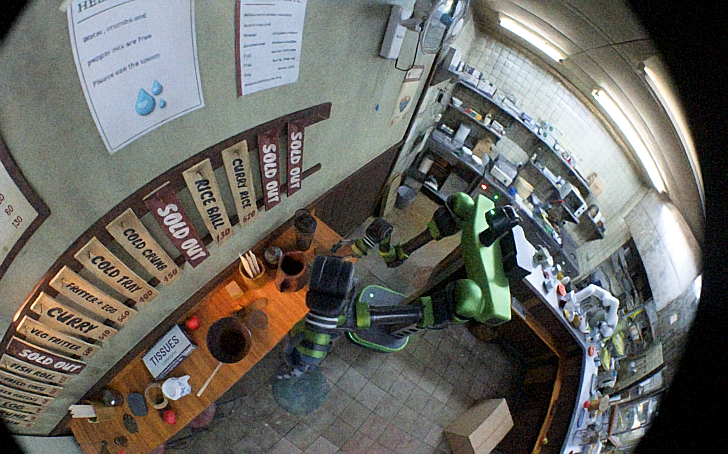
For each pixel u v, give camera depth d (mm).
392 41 565
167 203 380
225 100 374
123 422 350
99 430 260
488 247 618
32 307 120
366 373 1466
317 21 371
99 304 310
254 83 394
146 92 226
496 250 619
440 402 1326
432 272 2071
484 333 1596
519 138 1816
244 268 814
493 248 622
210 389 582
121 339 445
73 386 241
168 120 297
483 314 513
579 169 1330
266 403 1223
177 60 231
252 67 360
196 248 533
